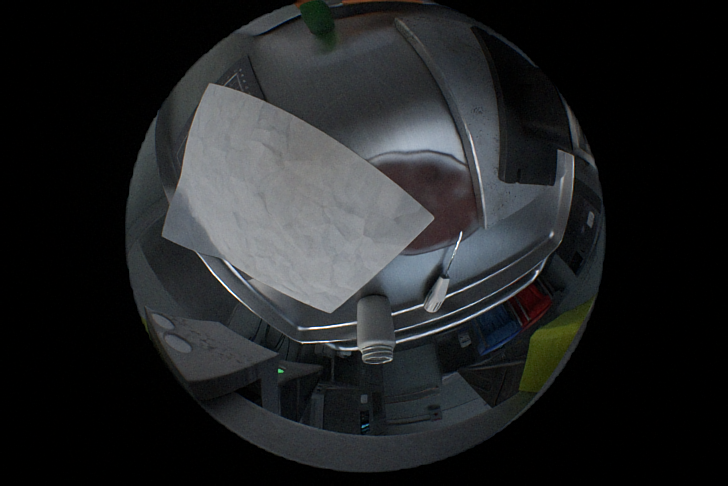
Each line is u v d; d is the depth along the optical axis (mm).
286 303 220
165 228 86
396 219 147
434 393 1523
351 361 1670
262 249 160
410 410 1389
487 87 66
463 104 79
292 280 189
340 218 144
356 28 51
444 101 91
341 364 1664
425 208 142
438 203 139
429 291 198
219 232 146
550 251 157
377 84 87
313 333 259
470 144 98
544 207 139
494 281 198
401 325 217
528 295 867
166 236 88
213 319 711
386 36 58
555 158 77
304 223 145
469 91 72
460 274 195
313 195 131
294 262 170
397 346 2558
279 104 89
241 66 54
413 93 90
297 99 89
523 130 73
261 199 130
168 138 62
